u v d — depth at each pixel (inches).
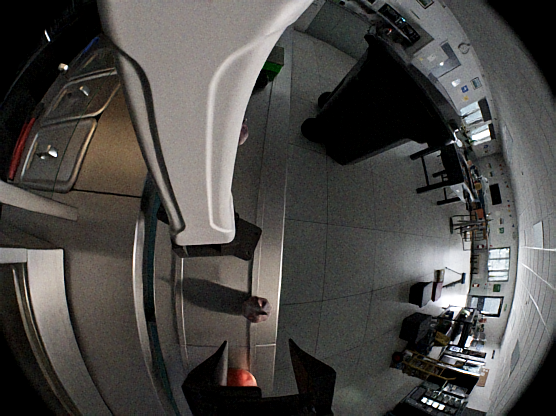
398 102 27.58
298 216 52.52
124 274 7.69
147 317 9.88
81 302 5.64
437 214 98.47
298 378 4.70
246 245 12.55
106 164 7.76
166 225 11.05
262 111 15.12
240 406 2.57
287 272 48.97
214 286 11.76
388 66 21.08
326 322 51.56
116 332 6.51
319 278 52.52
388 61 19.20
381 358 60.99
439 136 27.66
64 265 5.40
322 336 50.36
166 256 10.76
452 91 87.79
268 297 13.10
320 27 67.13
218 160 2.82
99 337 5.67
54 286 3.71
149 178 9.57
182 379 9.06
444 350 114.36
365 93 30.66
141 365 6.62
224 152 2.69
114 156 8.05
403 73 19.67
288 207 51.71
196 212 4.07
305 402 2.79
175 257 11.01
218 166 2.95
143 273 10.20
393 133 36.38
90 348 4.88
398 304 67.65
